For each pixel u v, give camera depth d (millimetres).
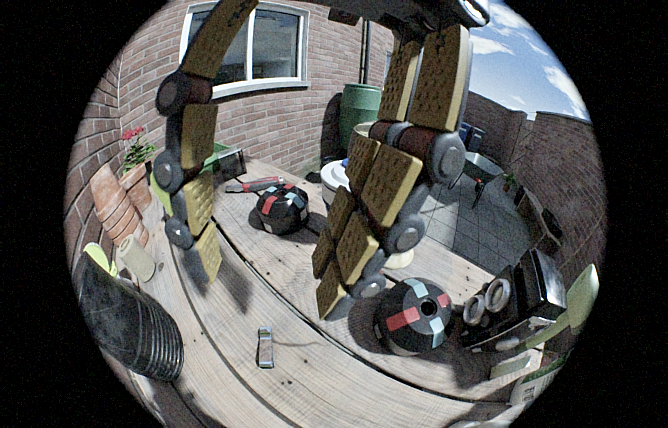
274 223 277
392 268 251
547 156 1132
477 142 4062
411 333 132
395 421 79
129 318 52
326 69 1454
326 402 108
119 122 255
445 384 107
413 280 185
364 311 202
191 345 126
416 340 128
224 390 94
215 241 68
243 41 1570
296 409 97
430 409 82
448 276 239
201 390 79
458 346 147
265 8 544
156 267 200
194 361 110
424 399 98
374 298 217
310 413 94
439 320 136
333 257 84
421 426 63
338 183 202
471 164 1598
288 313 195
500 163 3781
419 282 176
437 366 132
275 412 92
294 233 302
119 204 143
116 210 135
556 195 899
